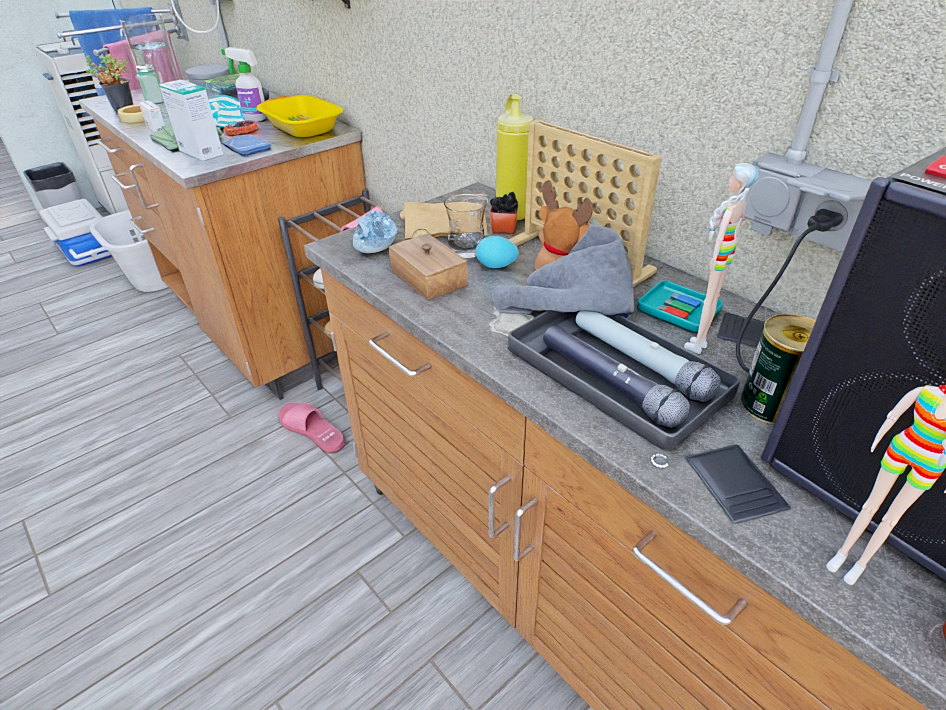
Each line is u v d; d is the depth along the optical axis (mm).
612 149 1002
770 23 858
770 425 818
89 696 1322
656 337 931
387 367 1226
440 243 1123
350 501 1724
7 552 1607
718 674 829
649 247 1181
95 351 2285
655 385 811
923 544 642
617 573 913
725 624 705
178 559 1584
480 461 1098
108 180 2882
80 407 2045
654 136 1071
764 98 907
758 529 689
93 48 2435
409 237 1247
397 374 1203
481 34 1276
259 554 1593
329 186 1812
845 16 776
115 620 1456
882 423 616
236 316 1805
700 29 934
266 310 1864
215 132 1599
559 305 957
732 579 723
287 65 1959
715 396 858
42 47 2659
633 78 1055
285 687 1331
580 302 941
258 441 1912
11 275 2732
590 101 1142
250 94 1803
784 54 862
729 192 1010
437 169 1590
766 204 907
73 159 3105
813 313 989
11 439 1932
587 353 869
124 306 2523
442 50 1386
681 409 780
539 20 1151
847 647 608
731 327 987
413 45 1454
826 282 952
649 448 788
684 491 733
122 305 2529
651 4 976
